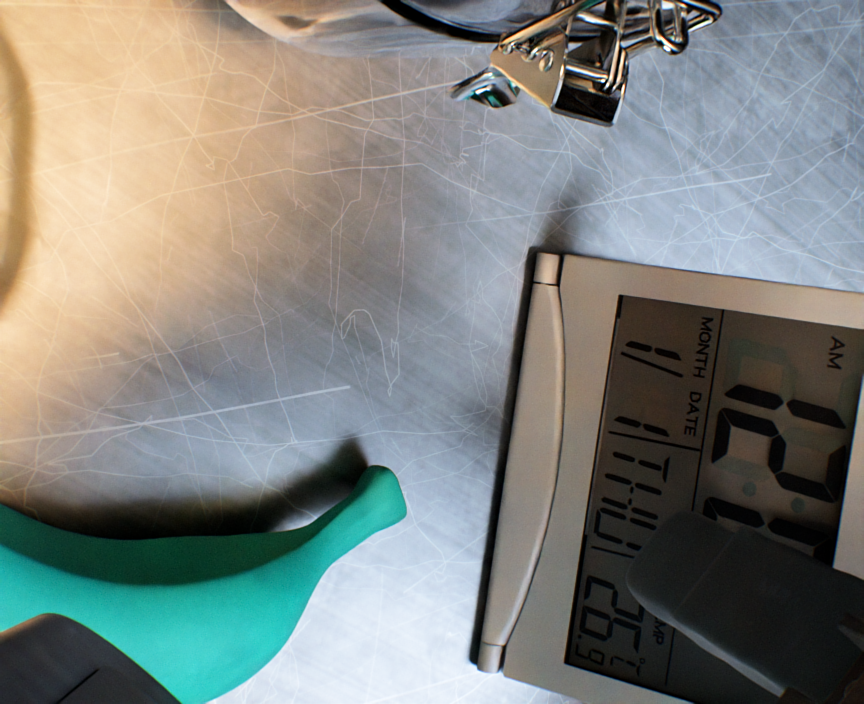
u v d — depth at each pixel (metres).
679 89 0.392
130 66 0.322
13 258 0.315
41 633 0.095
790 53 0.408
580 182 0.381
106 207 0.323
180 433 0.337
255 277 0.342
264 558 0.324
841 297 0.333
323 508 0.357
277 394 0.348
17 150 0.312
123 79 0.322
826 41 0.414
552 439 0.371
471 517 0.377
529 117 0.371
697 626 0.302
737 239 0.407
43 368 0.321
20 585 0.287
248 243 0.340
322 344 0.352
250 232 0.340
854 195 0.425
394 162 0.355
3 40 0.309
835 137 0.419
